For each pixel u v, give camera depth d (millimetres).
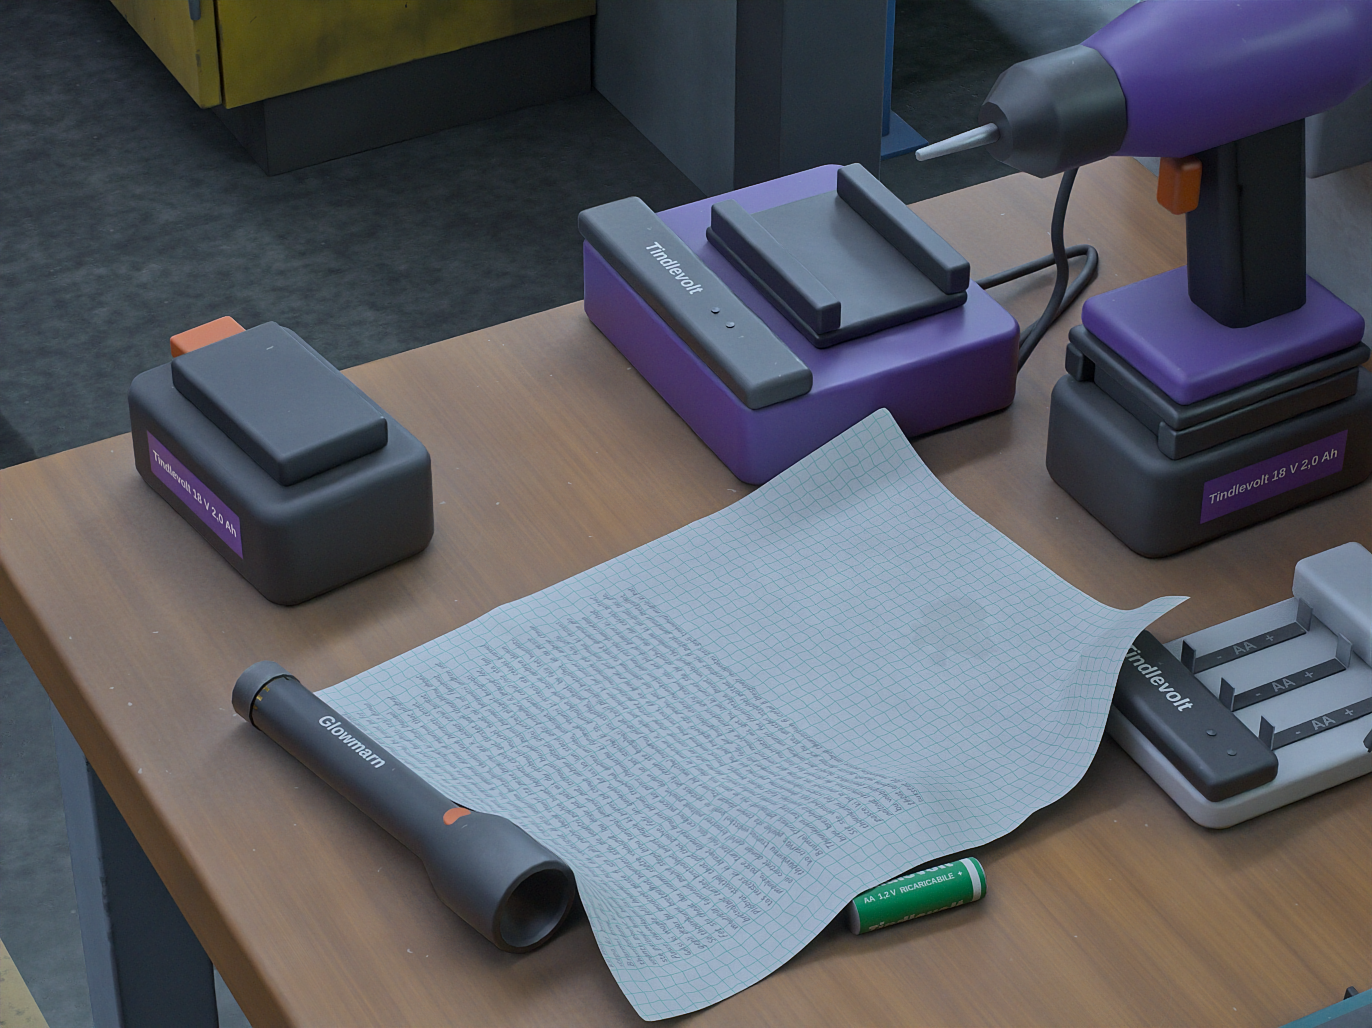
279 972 1165
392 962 1170
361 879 1202
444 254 2957
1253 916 1190
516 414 1424
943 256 1408
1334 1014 1087
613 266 1434
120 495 1378
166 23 2999
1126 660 1255
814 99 2865
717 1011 1152
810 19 2817
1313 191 1508
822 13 2819
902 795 1215
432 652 1300
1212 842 1219
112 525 1362
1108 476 1345
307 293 2908
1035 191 1564
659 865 1207
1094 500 1360
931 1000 1157
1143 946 1178
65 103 3155
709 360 1374
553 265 2944
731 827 1215
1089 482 1359
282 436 1308
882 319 1398
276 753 1255
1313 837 1222
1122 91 1228
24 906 2316
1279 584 1336
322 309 2889
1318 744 1237
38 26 3269
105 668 1292
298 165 3063
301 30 2984
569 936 1180
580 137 3112
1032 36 3263
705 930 1182
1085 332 1352
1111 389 1351
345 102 3051
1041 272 1511
